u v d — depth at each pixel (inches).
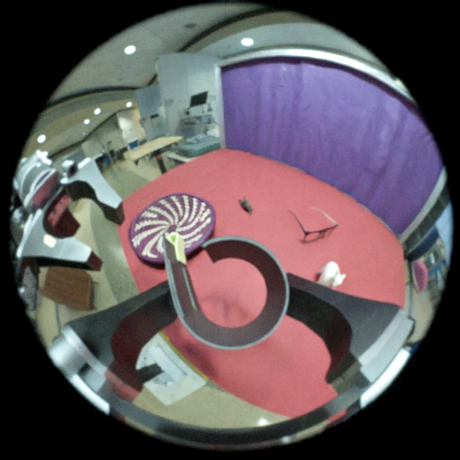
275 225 14.34
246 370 5.50
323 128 14.24
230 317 8.61
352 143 12.05
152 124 113.43
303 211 15.64
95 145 168.32
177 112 67.84
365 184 13.94
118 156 184.83
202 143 55.91
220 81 17.59
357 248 11.16
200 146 52.80
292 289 2.59
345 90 5.79
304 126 16.75
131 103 105.07
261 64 10.44
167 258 3.14
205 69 49.55
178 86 51.14
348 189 17.82
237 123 26.04
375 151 9.04
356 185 16.04
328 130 13.78
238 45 25.47
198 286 10.37
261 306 9.04
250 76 14.27
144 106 88.78
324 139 15.52
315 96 10.77
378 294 6.59
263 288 10.02
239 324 8.20
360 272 9.15
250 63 11.27
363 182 14.25
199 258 12.16
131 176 105.14
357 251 10.90
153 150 32.07
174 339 7.17
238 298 9.62
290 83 11.58
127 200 20.20
